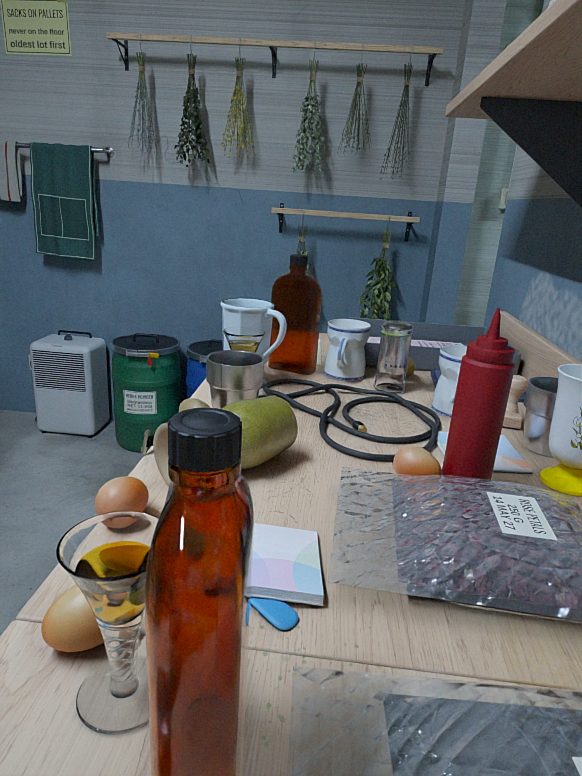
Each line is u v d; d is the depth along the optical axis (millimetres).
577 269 915
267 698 344
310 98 2157
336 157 2362
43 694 337
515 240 1254
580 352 876
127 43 2288
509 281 1270
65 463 2416
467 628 413
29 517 2008
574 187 890
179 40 2150
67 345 2532
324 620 412
